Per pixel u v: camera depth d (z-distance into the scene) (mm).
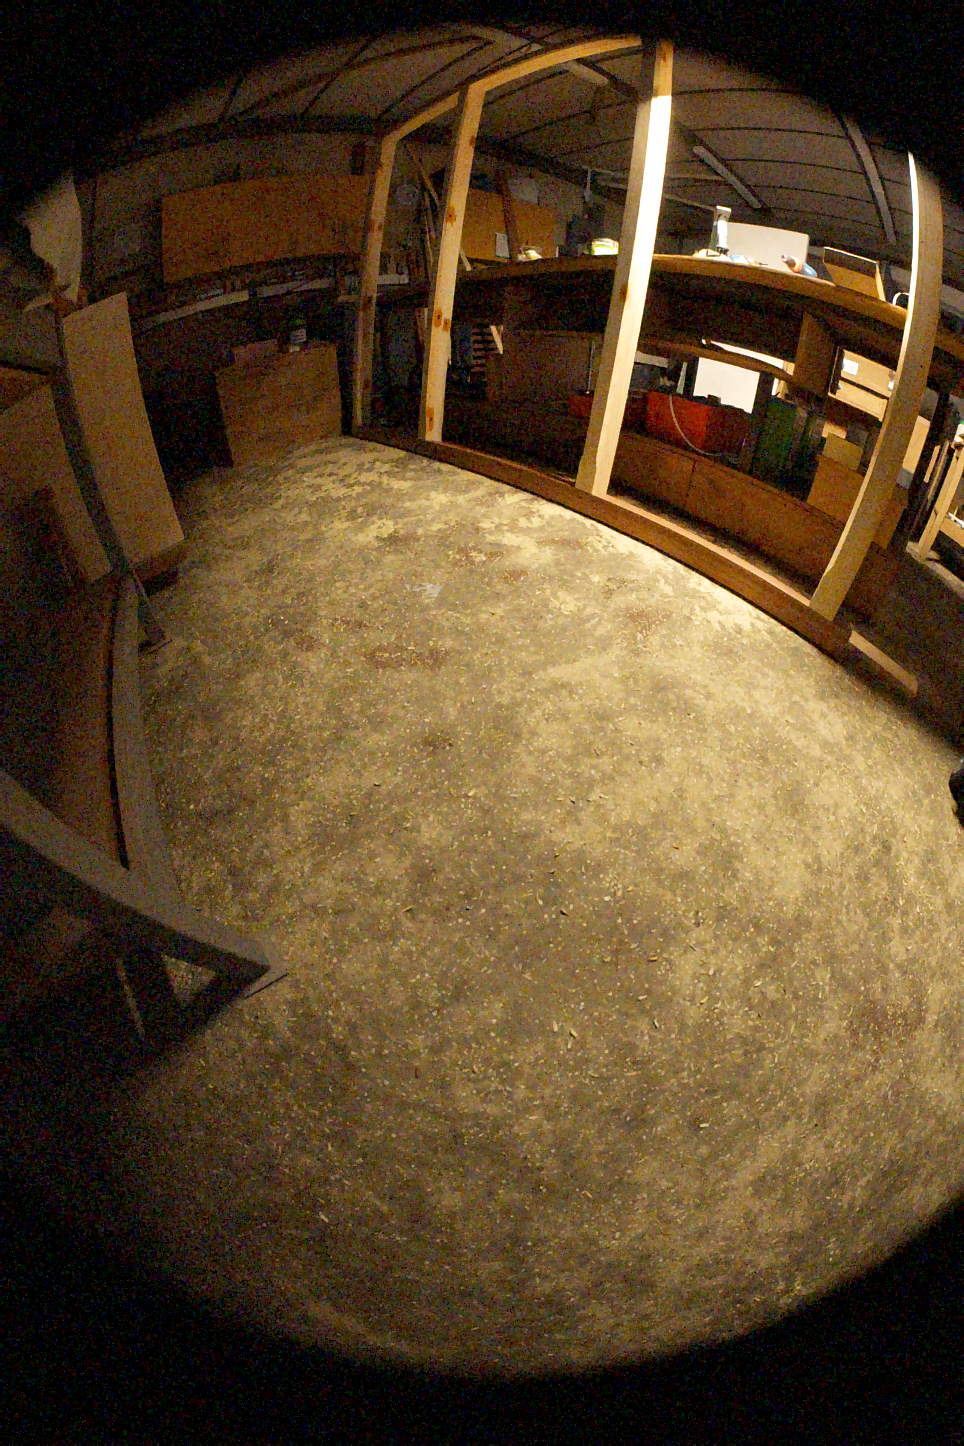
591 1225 184
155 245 986
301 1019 353
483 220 2116
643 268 680
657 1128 269
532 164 1803
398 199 1752
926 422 1230
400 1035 354
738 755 616
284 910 442
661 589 941
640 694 704
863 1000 324
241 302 1844
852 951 377
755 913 441
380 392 2103
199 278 1410
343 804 552
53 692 383
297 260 1767
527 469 1310
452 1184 230
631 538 1127
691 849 511
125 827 293
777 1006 350
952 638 952
